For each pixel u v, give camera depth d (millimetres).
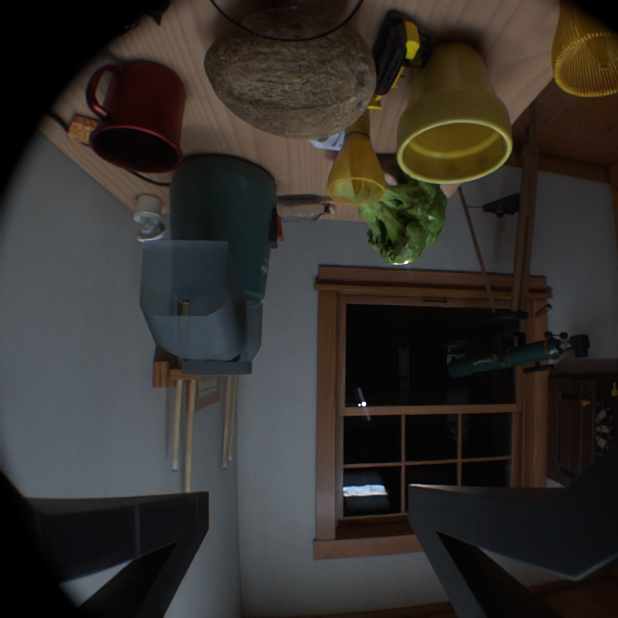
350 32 221
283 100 230
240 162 457
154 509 61
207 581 1059
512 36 260
